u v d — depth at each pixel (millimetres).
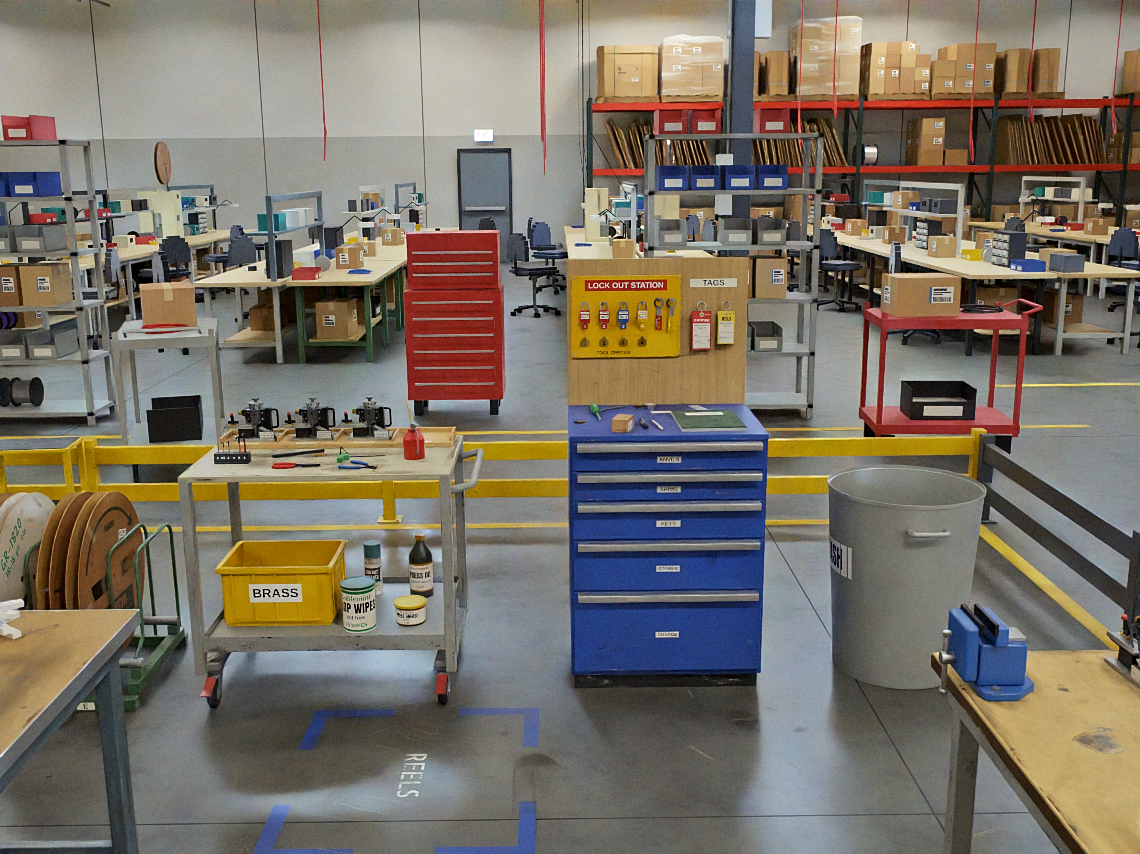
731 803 3267
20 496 4049
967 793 2422
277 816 3223
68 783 3408
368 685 4037
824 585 4954
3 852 2776
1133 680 2286
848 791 3324
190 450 5829
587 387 4227
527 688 4001
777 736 3648
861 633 3983
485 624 4567
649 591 3878
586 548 3805
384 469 3749
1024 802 2051
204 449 5828
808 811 3223
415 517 5978
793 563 5232
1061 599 4768
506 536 5655
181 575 5154
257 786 3382
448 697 3939
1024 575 5051
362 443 4036
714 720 3757
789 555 5340
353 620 3876
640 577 3865
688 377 4222
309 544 4169
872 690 3961
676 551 3846
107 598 3995
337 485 5877
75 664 2429
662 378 4222
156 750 3598
